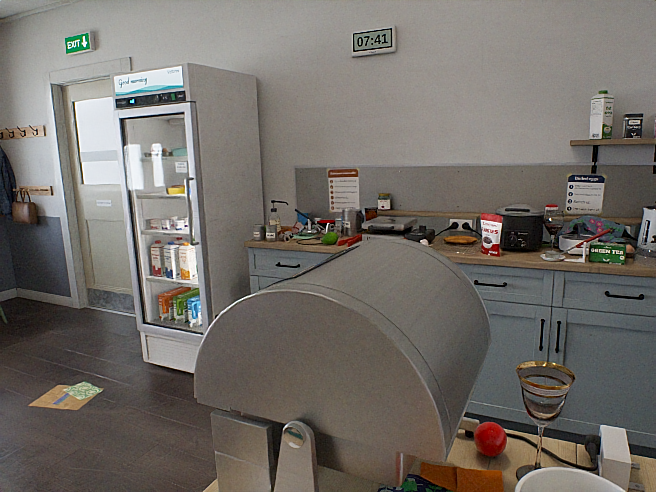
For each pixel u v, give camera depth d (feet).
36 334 12.613
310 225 9.659
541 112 8.058
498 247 7.130
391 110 9.211
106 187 13.544
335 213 10.153
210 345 2.462
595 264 6.501
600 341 6.641
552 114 7.988
